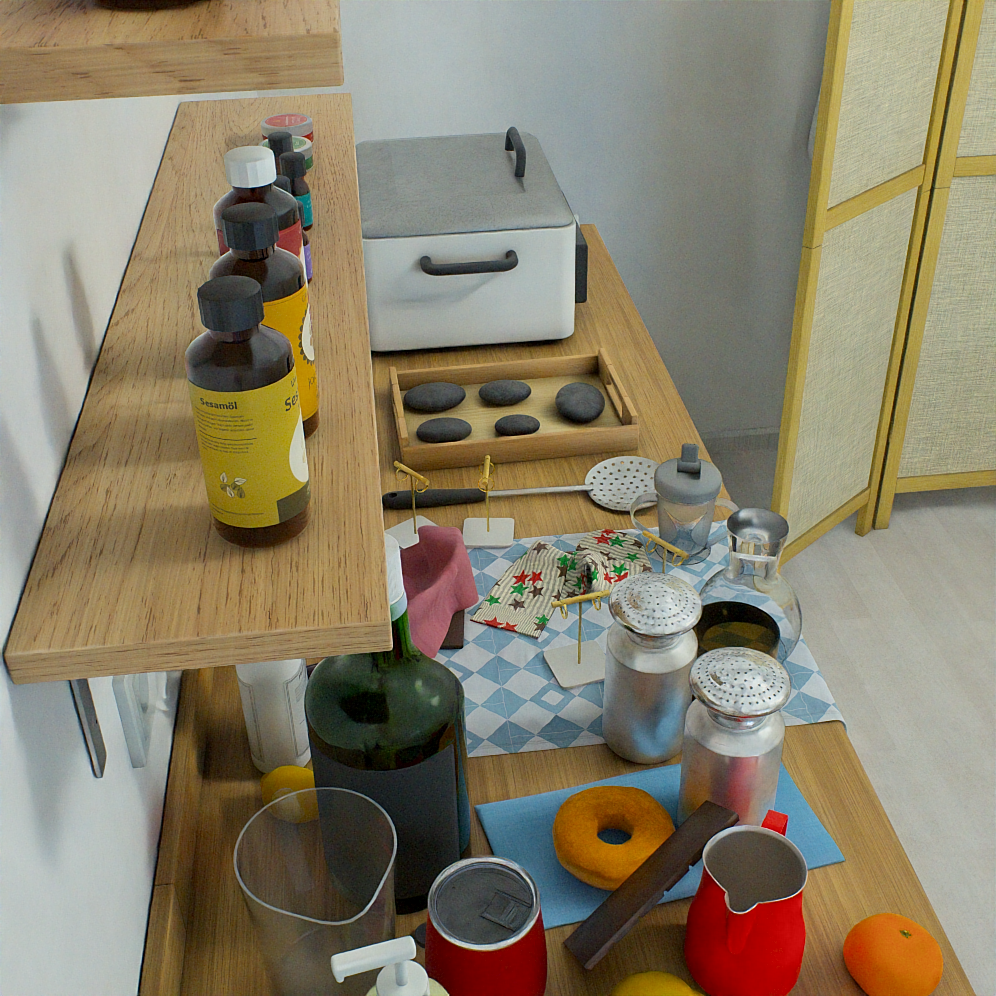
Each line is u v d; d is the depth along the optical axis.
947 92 2.447
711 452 3.304
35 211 0.794
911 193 2.503
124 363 0.920
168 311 0.993
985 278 2.674
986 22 2.374
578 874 1.015
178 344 0.944
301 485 0.715
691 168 2.886
